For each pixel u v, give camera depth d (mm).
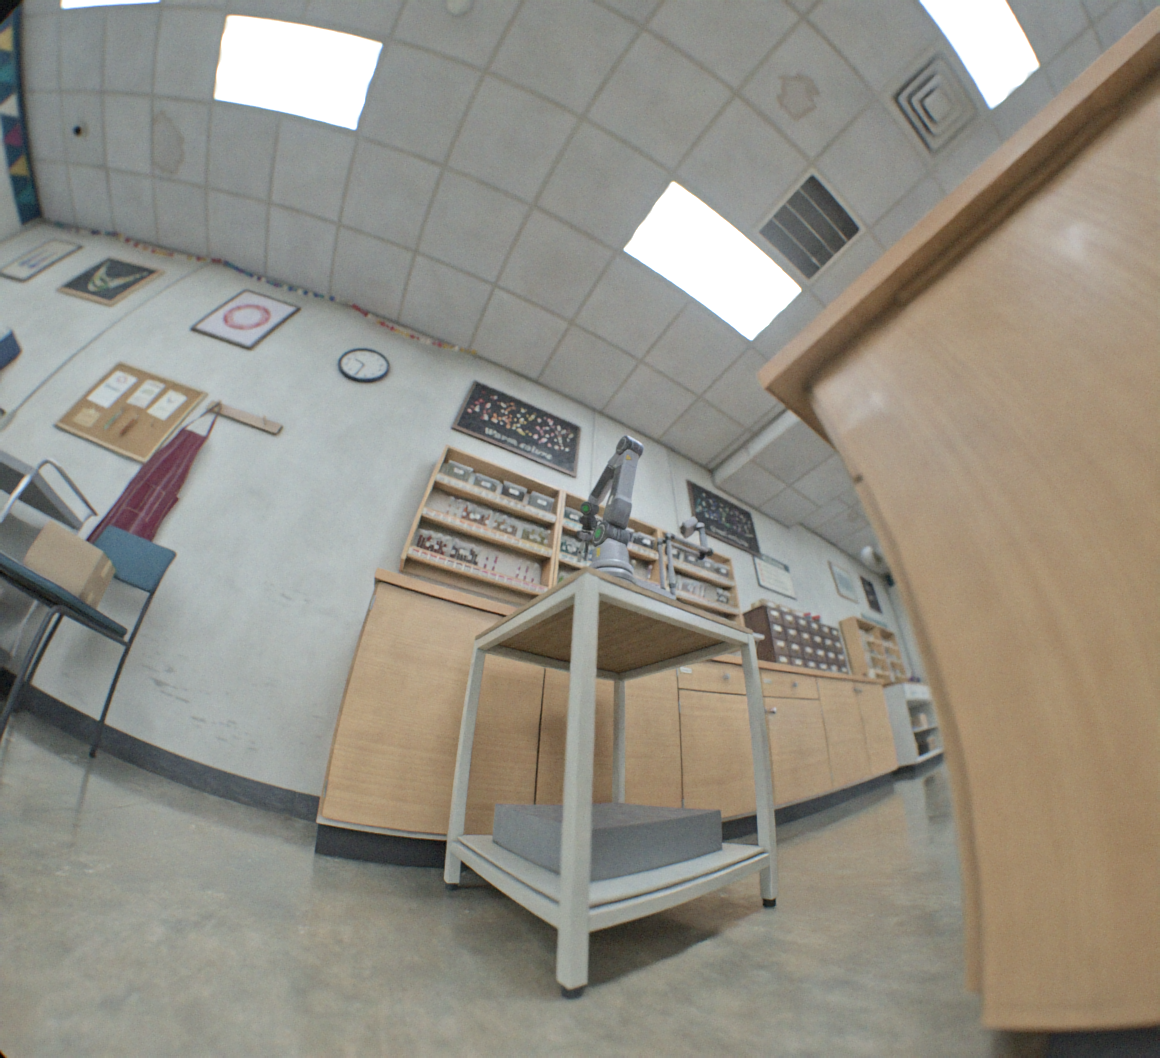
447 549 1789
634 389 2927
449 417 2224
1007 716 183
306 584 1339
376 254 1907
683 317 2386
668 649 1083
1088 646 144
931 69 735
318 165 1328
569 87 1185
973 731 202
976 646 225
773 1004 251
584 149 1485
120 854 224
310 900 414
